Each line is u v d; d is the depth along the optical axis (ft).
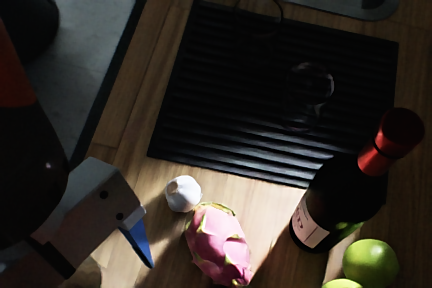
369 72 2.188
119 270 1.741
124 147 1.928
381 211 1.944
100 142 1.924
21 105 0.654
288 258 1.827
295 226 1.707
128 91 2.028
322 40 2.206
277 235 1.857
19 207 0.685
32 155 0.684
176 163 1.926
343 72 2.151
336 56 2.202
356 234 1.895
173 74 2.069
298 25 2.222
